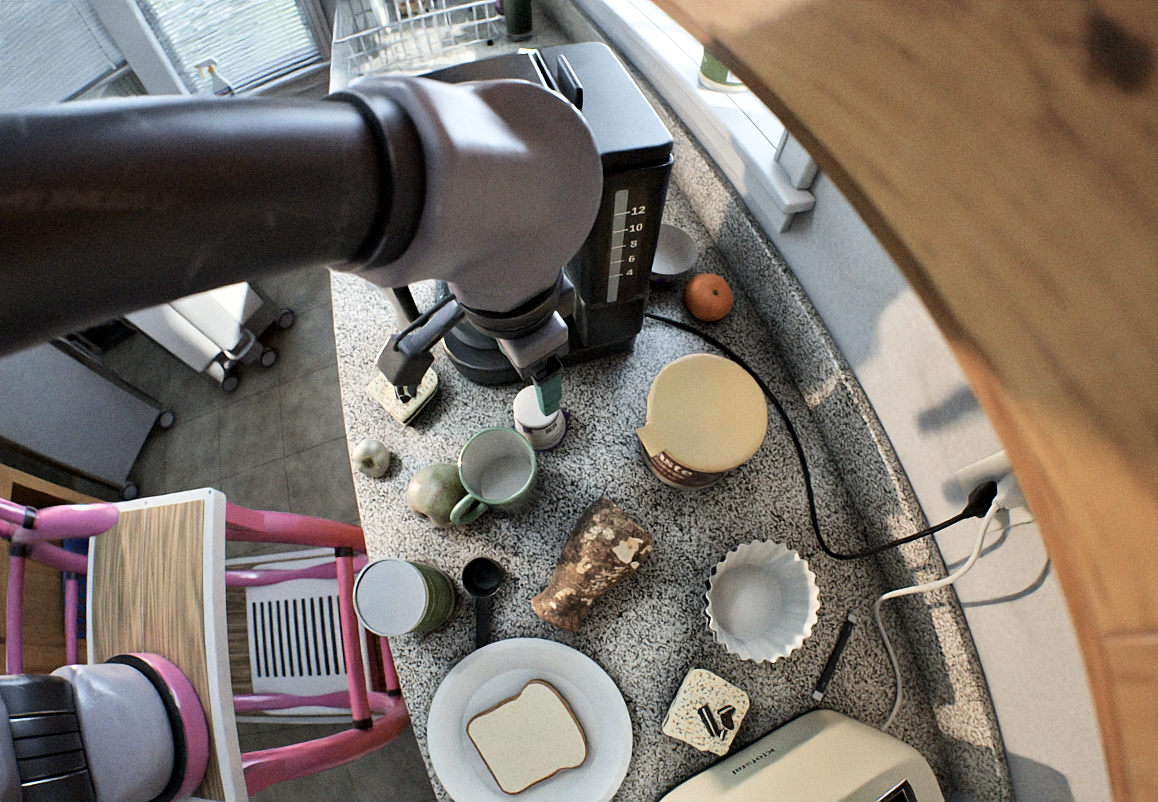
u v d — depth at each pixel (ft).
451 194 0.450
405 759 3.803
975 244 0.164
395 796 3.643
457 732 1.485
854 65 0.187
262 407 5.239
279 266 0.374
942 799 0.856
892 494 1.548
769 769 1.195
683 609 1.674
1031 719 0.997
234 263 0.322
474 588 1.672
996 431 0.237
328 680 3.323
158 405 4.844
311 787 3.612
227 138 0.271
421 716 1.516
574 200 0.639
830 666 1.548
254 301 4.634
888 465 1.543
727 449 1.553
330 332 5.634
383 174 0.406
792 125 0.332
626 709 1.489
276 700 3.180
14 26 2.284
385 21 3.211
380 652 3.661
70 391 3.542
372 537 1.777
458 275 0.607
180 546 1.443
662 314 2.164
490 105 0.499
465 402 1.999
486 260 0.614
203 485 4.843
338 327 2.156
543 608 1.516
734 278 2.249
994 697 1.177
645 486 1.858
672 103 2.305
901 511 1.514
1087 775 0.733
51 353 3.207
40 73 2.940
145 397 4.610
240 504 4.767
